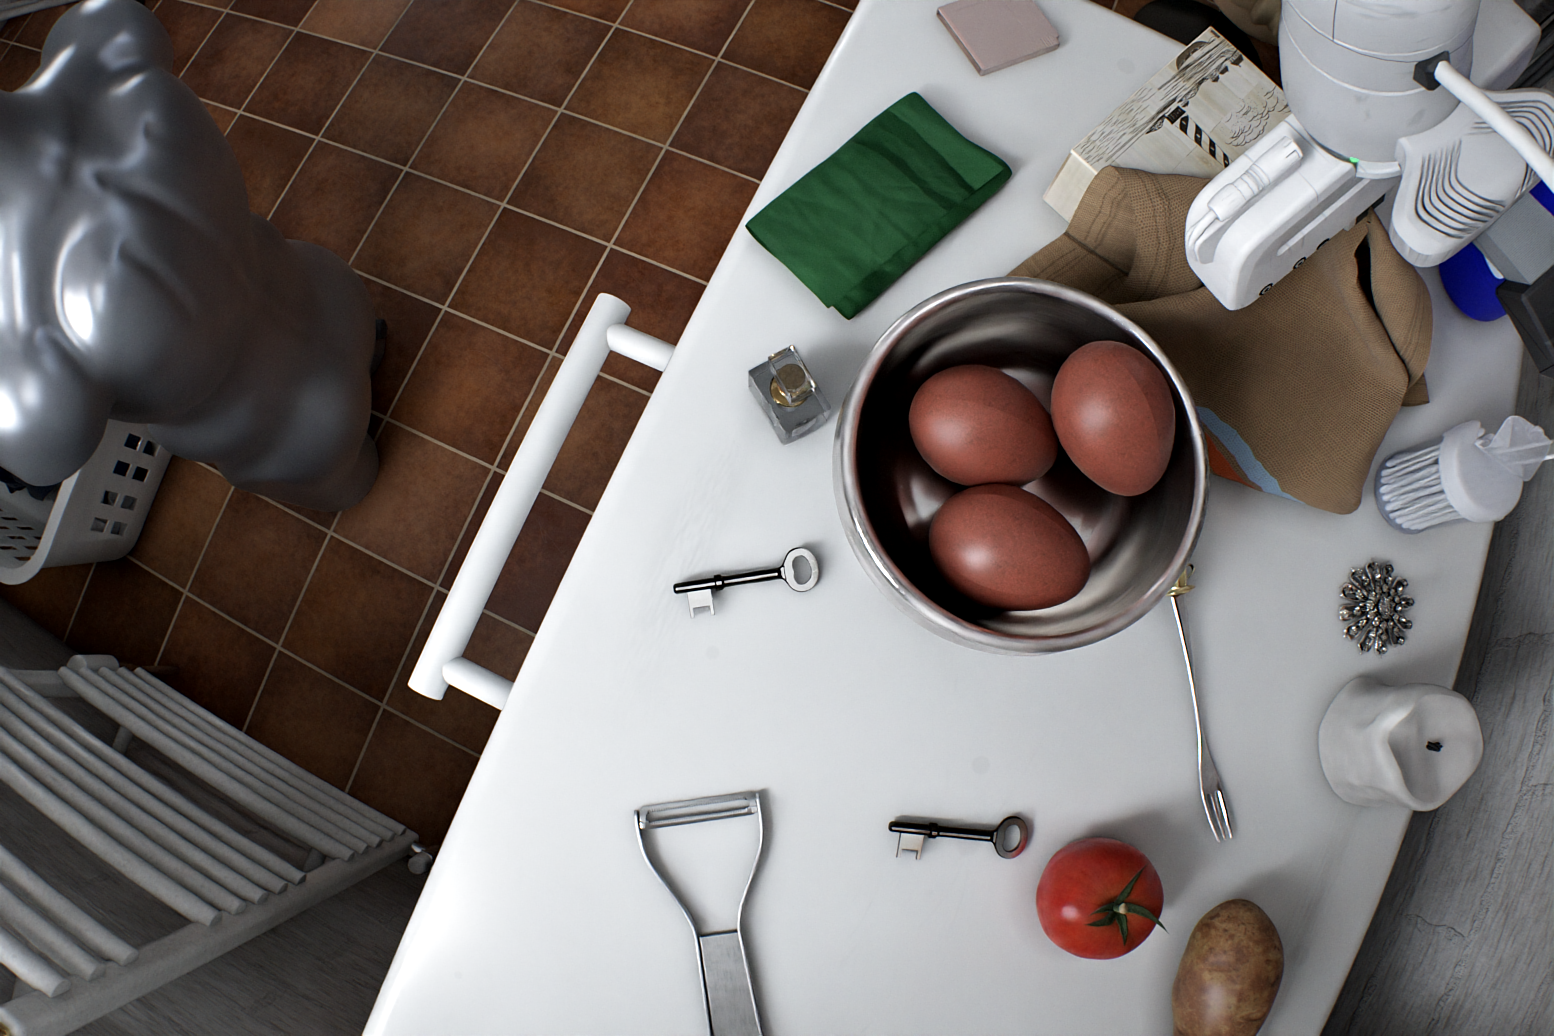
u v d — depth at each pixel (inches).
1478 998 17.37
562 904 18.50
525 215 56.46
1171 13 59.14
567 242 56.14
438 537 53.33
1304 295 19.49
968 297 16.78
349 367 44.73
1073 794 18.91
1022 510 16.12
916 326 16.82
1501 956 17.35
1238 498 19.91
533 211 56.50
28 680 35.68
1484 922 18.54
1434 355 20.54
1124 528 17.93
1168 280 18.54
